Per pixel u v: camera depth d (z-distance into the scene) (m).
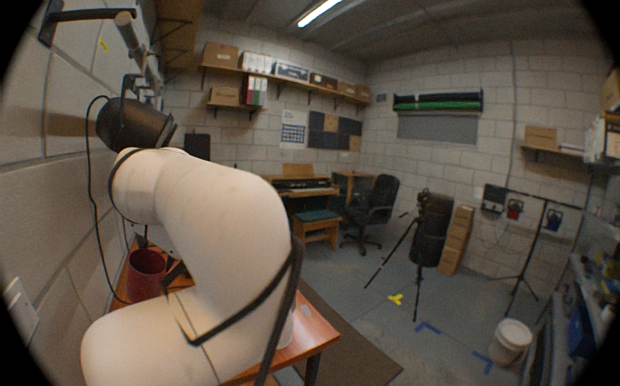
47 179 0.207
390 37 2.445
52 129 0.211
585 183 1.068
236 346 0.106
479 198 2.212
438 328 1.358
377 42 2.648
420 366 1.020
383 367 1.050
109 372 0.052
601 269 0.516
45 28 0.105
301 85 2.809
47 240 0.192
